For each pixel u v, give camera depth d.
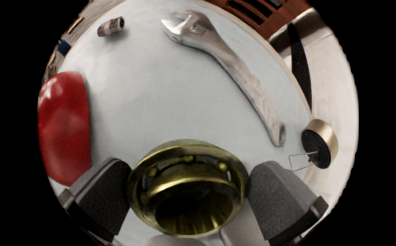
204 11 0.091
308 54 0.277
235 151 0.089
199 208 0.067
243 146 0.091
